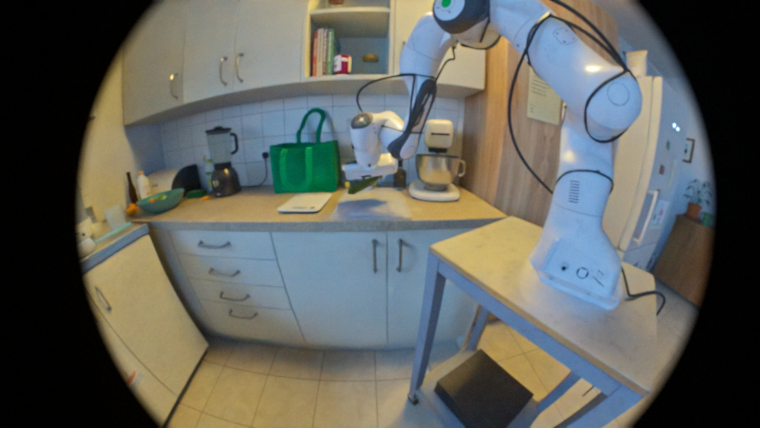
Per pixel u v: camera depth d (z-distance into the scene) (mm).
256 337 884
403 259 778
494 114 820
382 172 783
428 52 415
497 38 370
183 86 633
